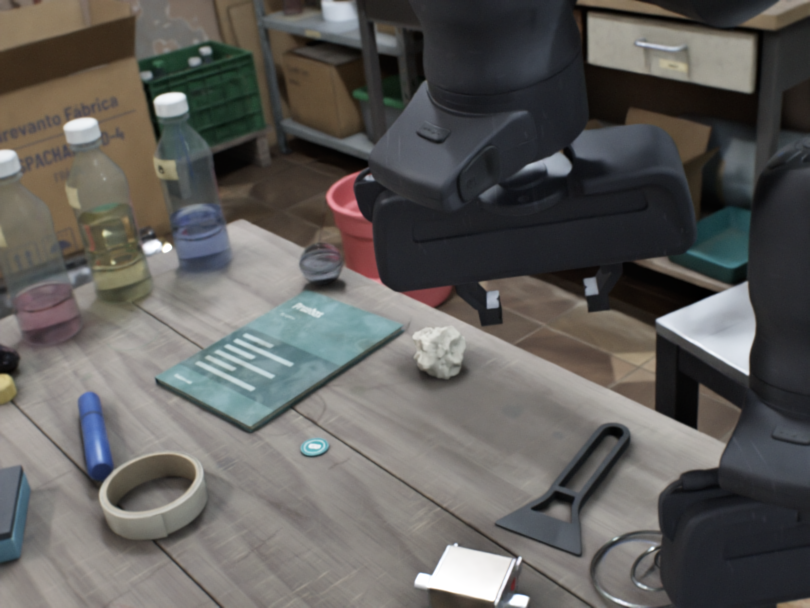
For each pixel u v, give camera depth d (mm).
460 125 541
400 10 2631
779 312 540
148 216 3159
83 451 922
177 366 1021
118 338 1099
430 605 695
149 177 3121
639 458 831
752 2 495
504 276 642
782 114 2552
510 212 593
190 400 976
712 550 590
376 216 616
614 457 822
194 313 1130
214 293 1168
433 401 933
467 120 541
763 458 536
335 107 3433
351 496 827
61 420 970
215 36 3744
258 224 3227
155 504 844
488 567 697
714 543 589
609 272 645
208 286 1185
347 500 823
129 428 946
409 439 886
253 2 3731
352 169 3560
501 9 497
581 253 626
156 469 871
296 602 730
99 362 1058
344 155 3690
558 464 834
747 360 1065
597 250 624
